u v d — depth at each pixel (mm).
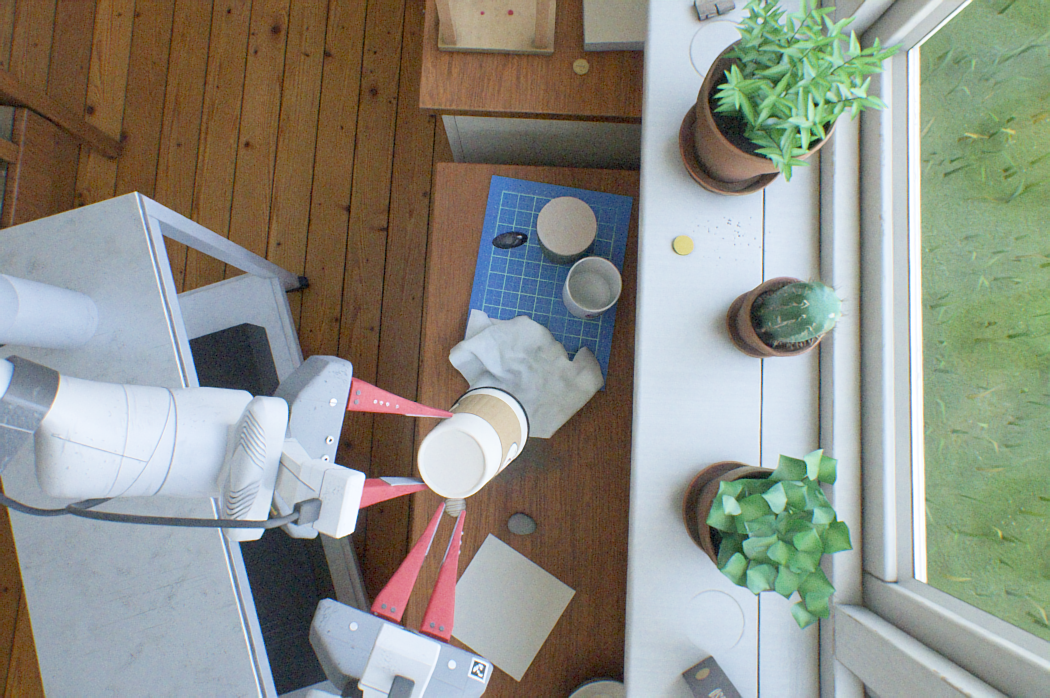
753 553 508
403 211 1678
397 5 1739
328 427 452
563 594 860
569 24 883
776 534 501
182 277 1665
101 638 865
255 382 1314
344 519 337
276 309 1432
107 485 347
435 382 893
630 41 856
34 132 1415
